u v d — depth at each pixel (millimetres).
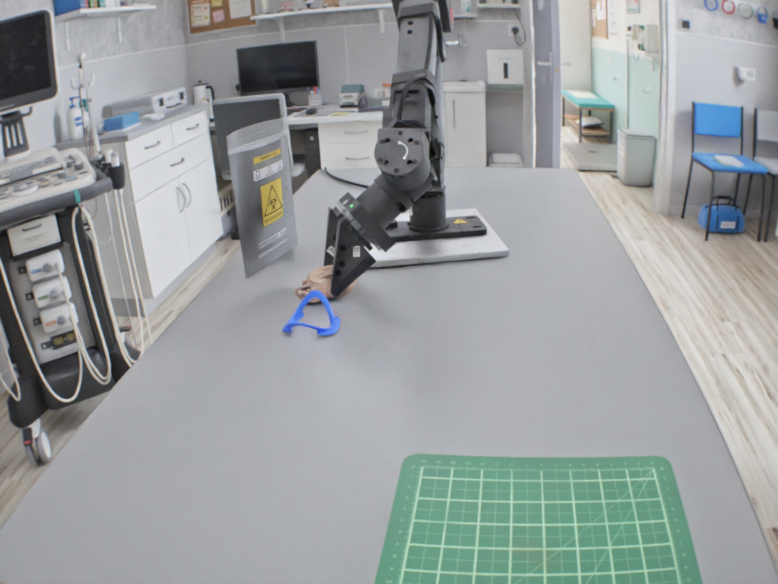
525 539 402
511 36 3365
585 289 786
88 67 2634
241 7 3509
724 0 2951
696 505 405
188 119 2914
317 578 384
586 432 513
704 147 3420
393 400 586
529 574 370
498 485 460
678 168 3514
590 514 416
